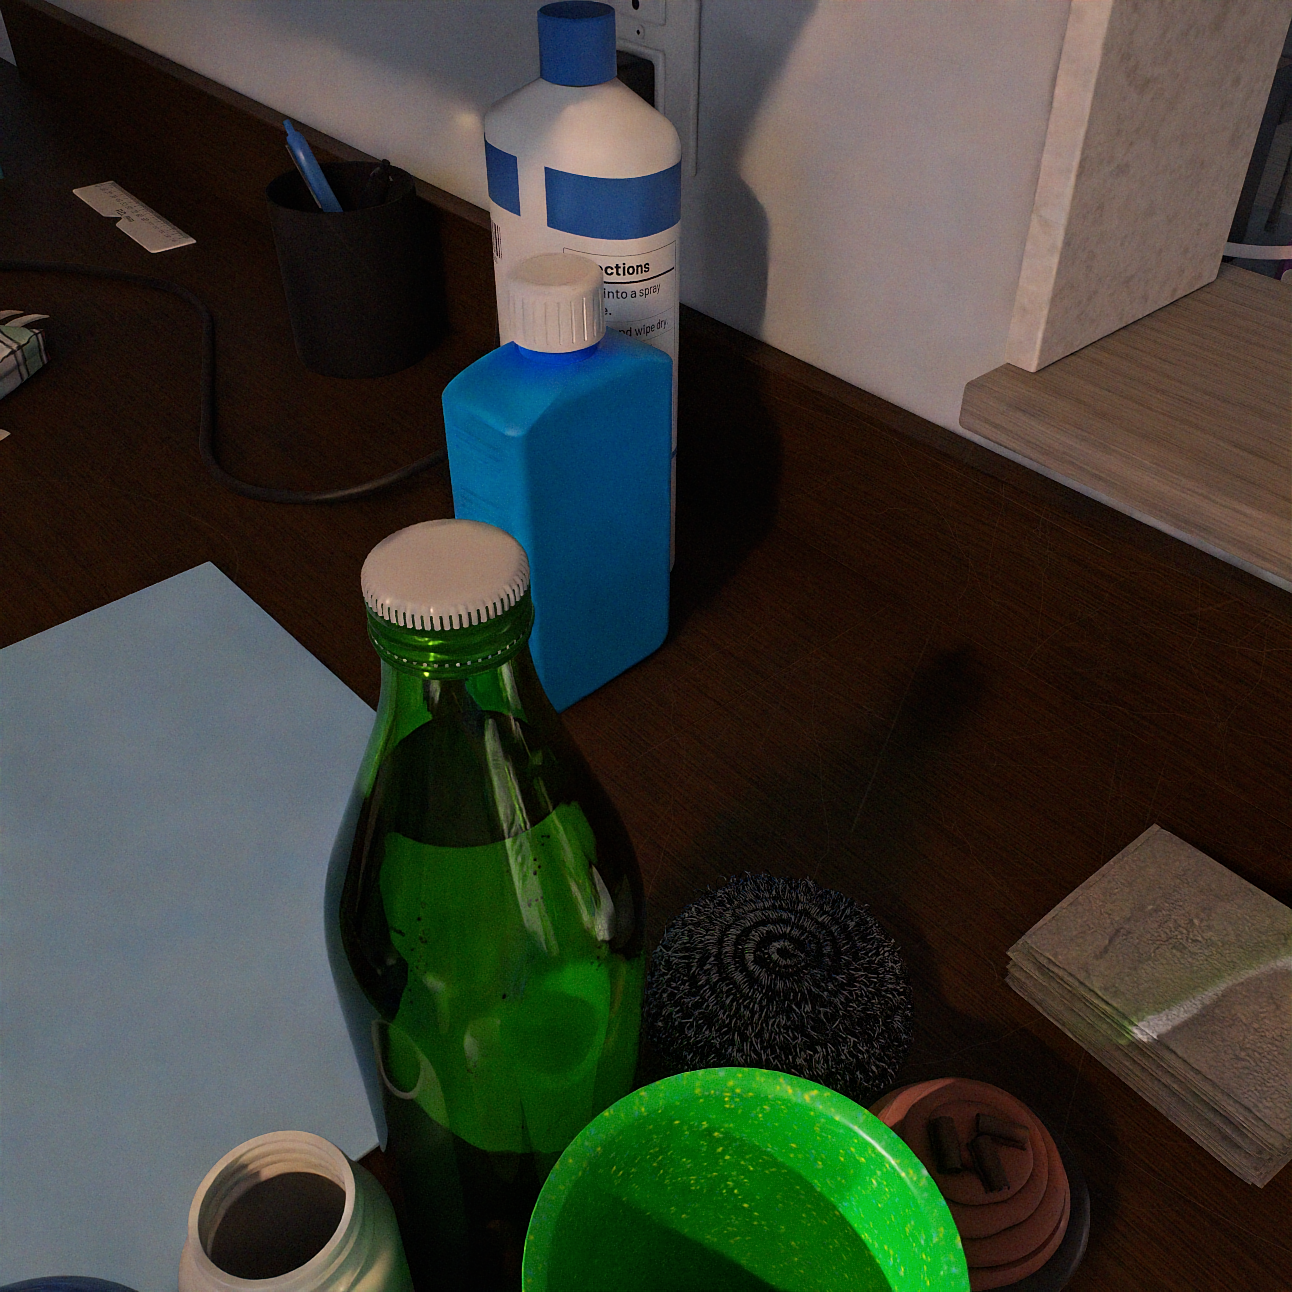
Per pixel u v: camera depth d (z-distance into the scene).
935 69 0.475
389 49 0.747
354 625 0.567
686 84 0.569
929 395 0.544
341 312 0.718
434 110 0.738
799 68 0.524
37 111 1.139
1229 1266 0.348
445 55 0.707
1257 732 0.465
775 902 0.401
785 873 0.456
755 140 0.559
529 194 0.486
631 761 0.500
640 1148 0.276
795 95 0.531
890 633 0.562
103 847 0.461
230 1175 0.283
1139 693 0.499
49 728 0.509
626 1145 0.272
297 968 0.420
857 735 0.511
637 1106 0.271
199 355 0.770
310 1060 0.393
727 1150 0.285
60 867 0.453
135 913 0.437
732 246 0.597
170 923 0.434
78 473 0.666
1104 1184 0.366
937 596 0.561
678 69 0.569
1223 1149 0.367
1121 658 0.498
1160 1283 0.345
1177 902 0.409
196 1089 0.386
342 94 0.809
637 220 0.474
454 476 0.466
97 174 1.013
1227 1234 0.355
